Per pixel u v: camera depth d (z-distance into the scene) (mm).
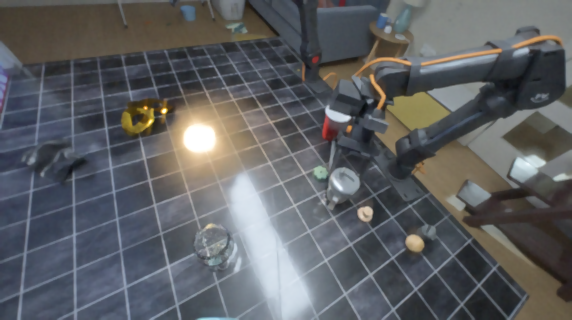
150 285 425
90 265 429
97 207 495
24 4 2187
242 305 428
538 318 1160
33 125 597
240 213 537
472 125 467
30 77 700
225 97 782
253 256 483
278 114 771
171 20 2468
